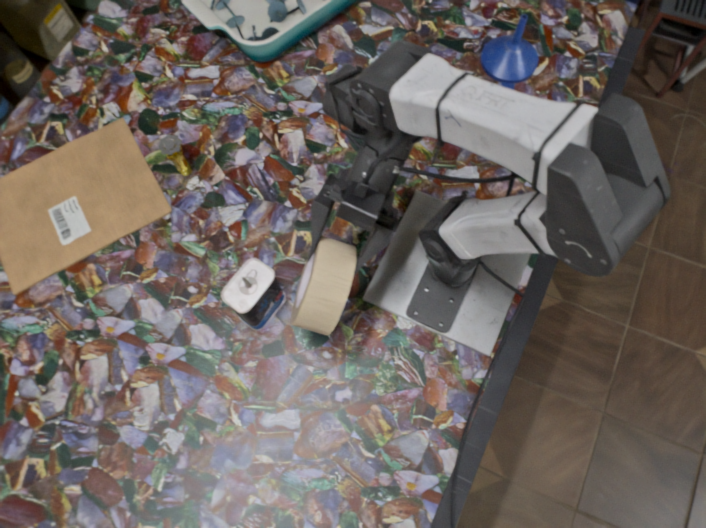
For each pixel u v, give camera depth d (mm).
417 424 755
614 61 949
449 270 720
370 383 777
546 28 979
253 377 787
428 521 713
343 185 641
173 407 778
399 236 843
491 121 455
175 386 788
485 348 778
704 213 1785
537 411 1595
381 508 720
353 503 724
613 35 968
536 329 1678
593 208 411
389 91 514
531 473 1538
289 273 840
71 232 875
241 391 781
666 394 1595
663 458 1536
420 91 498
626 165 436
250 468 745
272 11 982
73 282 851
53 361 809
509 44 916
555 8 994
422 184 882
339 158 906
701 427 1559
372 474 735
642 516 1488
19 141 946
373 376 780
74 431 772
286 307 821
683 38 1698
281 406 772
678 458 1534
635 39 966
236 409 773
